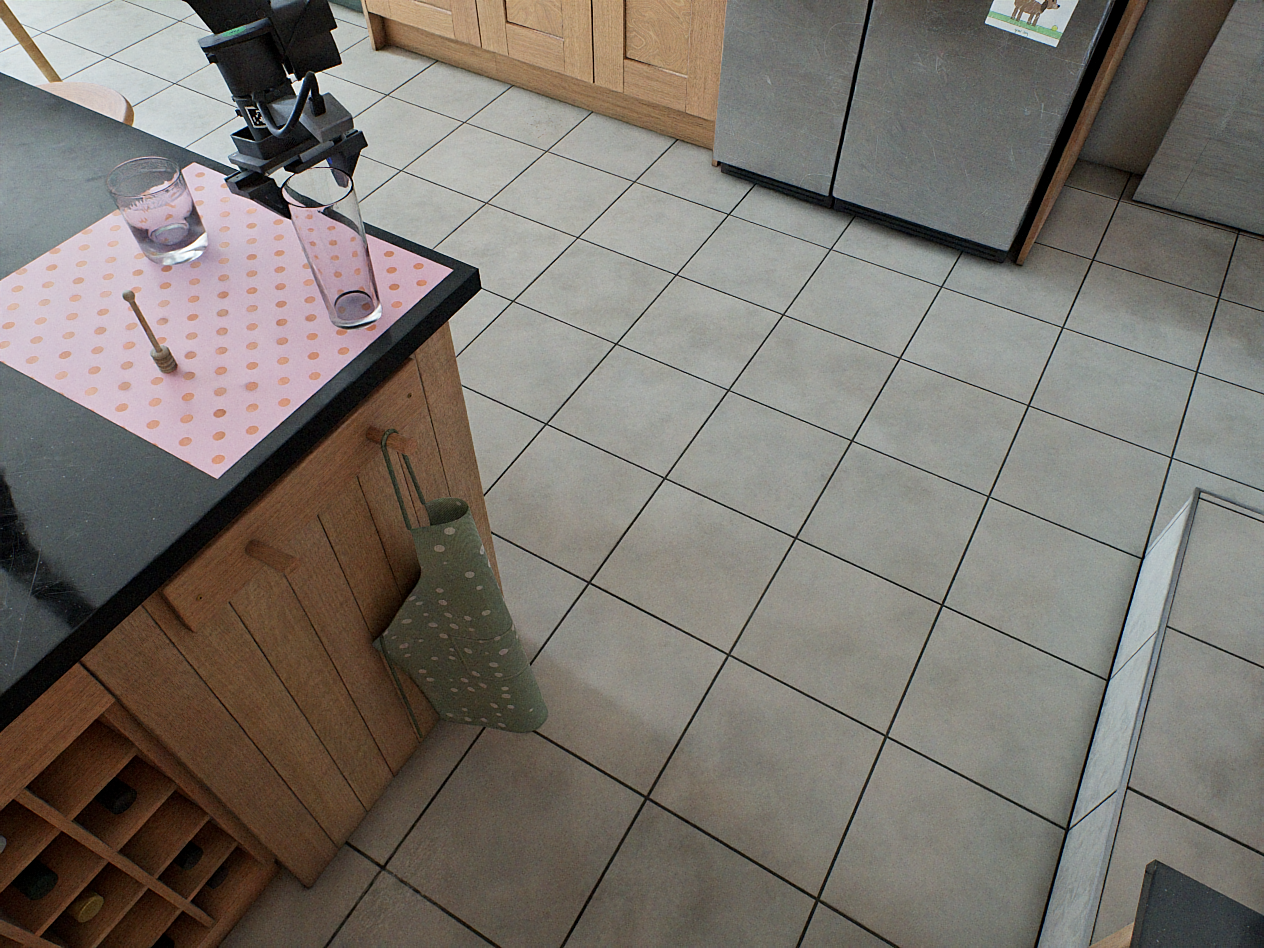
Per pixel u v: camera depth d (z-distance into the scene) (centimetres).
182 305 110.2
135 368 103.4
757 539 199.9
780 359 235.7
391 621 140.7
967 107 228.2
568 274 256.8
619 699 176.0
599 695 176.5
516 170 288.9
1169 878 70.0
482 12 298.7
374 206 276.2
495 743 170.3
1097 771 159.9
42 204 122.6
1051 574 194.8
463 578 130.0
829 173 260.4
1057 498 207.6
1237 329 243.6
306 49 88.1
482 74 325.3
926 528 202.1
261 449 96.1
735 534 200.7
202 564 95.8
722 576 193.8
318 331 107.5
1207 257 262.7
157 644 97.7
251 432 97.5
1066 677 179.8
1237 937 67.6
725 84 258.3
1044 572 195.1
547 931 150.4
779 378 231.4
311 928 150.6
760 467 212.8
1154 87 270.3
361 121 305.9
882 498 207.3
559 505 205.4
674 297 250.9
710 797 164.2
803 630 185.7
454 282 113.5
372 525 124.8
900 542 199.6
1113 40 211.1
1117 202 279.6
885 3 221.5
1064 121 227.3
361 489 119.3
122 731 101.7
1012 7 208.2
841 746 170.4
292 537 107.2
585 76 294.6
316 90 79.4
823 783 166.0
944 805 163.8
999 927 151.5
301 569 114.6
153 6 354.7
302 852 146.3
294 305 110.4
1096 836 145.0
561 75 307.6
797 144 259.4
